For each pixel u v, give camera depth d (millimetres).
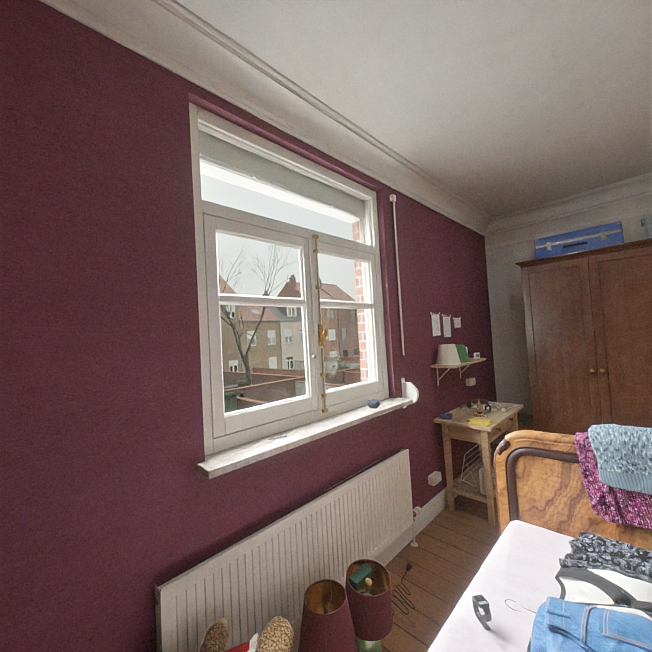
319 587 1326
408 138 2070
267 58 1427
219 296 1431
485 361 3619
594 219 3152
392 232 2398
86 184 1066
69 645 966
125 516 1083
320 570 1571
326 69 1502
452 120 1920
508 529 1377
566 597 1006
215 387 1389
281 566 1412
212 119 1461
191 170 1323
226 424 1414
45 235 984
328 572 1614
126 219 1142
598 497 1248
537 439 1416
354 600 1316
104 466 1051
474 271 3558
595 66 1589
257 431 1521
